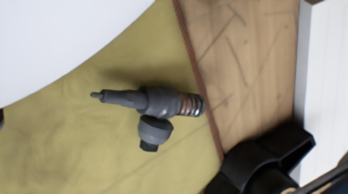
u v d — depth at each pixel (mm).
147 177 318
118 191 312
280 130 346
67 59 100
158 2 276
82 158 293
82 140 288
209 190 338
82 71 272
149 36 281
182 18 286
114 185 309
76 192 300
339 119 360
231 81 319
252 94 330
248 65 320
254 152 334
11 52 88
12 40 85
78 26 90
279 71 332
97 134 291
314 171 370
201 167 333
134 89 290
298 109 346
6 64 90
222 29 301
